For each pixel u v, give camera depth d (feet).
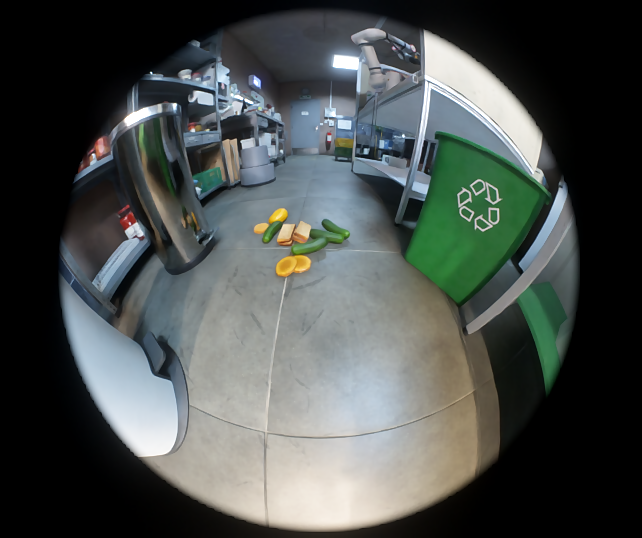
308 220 2.512
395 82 1.325
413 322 1.253
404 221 2.722
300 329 1.227
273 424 0.669
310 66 4.825
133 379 0.289
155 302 1.221
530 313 0.382
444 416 0.575
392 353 1.063
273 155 7.072
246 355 1.027
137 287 1.322
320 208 2.881
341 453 0.520
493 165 0.481
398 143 7.904
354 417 0.725
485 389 0.585
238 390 0.815
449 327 1.169
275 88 7.321
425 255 1.569
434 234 1.353
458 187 0.887
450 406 0.621
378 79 1.486
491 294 1.418
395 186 4.952
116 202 1.061
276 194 3.536
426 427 0.557
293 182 4.397
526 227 0.413
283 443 0.568
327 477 0.366
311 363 1.028
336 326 1.254
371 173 6.496
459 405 0.594
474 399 0.570
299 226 2.034
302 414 0.746
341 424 0.692
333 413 0.755
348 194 3.605
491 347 0.879
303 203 3.060
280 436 0.607
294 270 1.640
